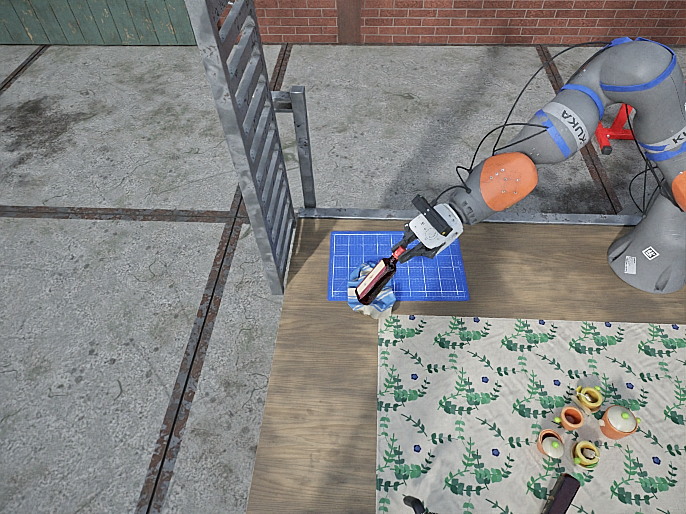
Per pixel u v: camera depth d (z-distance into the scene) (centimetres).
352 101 316.5
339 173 267.7
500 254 158.0
